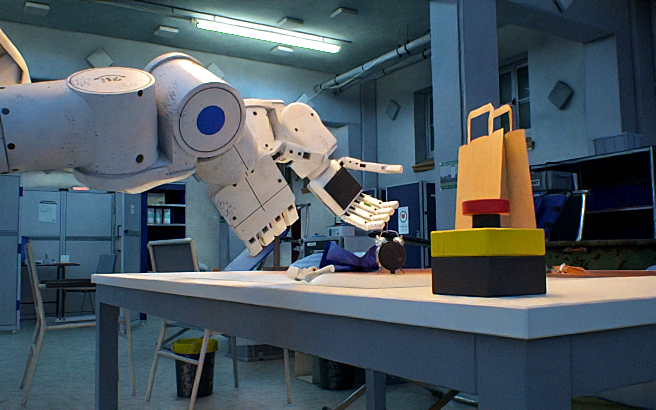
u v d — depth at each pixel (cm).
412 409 318.6
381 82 1182.8
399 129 1131.1
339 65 1111.3
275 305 68.9
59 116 52.6
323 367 371.9
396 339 52.1
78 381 401.0
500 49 928.3
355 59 1078.7
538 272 51.4
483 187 128.8
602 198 643.1
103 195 879.0
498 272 49.0
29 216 826.8
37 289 334.1
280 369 440.5
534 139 869.3
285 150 70.9
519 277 50.2
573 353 43.0
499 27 931.1
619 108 692.9
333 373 368.4
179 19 886.6
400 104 1130.9
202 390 353.5
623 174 623.8
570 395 42.5
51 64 902.6
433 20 608.8
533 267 51.2
